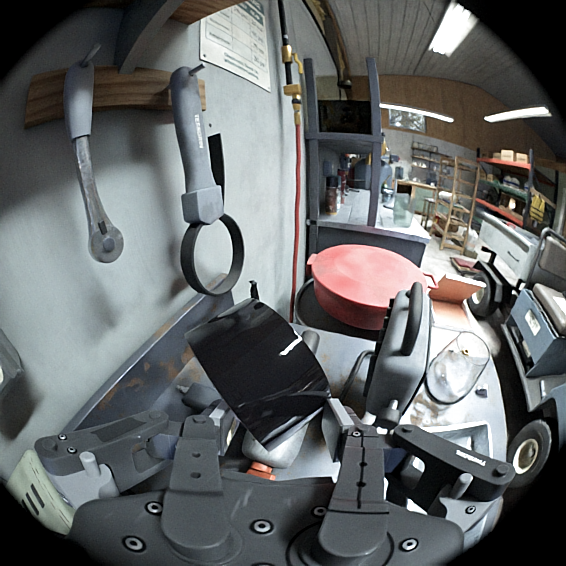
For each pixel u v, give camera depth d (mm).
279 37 356
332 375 299
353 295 492
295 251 668
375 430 61
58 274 137
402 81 3118
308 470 177
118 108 135
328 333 378
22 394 78
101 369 193
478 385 208
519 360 601
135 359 231
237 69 280
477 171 1757
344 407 97
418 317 130
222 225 394
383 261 613
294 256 675
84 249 164
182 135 186
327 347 349
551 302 389
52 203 115
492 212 2997
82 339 169
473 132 2860
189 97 165
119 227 201
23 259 96
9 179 58
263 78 371
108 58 81
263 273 620
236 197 417
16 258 87
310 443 210
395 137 4314
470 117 2625
